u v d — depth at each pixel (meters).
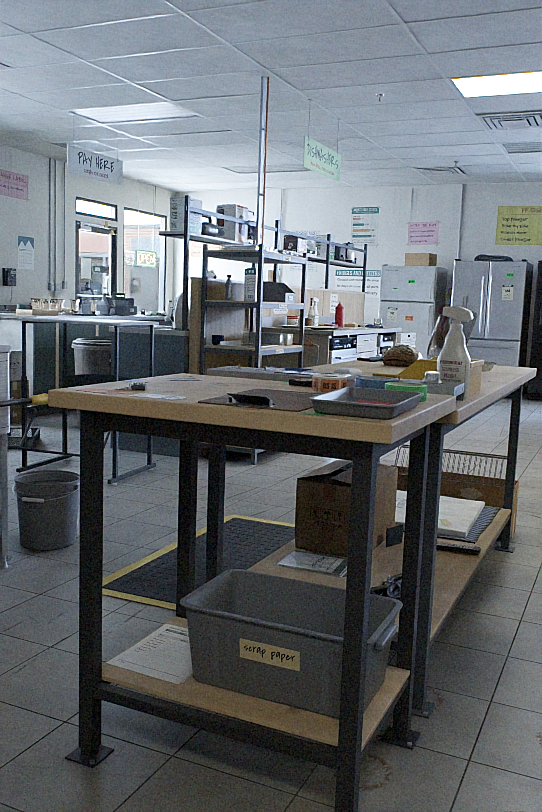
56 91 6.724
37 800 1.728
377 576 2.663
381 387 1.899
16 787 1.770
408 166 9.632
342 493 2.831
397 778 1.858
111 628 2.639
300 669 1.746
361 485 1.518
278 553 2.868
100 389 1.792
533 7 4.480
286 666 1.760
